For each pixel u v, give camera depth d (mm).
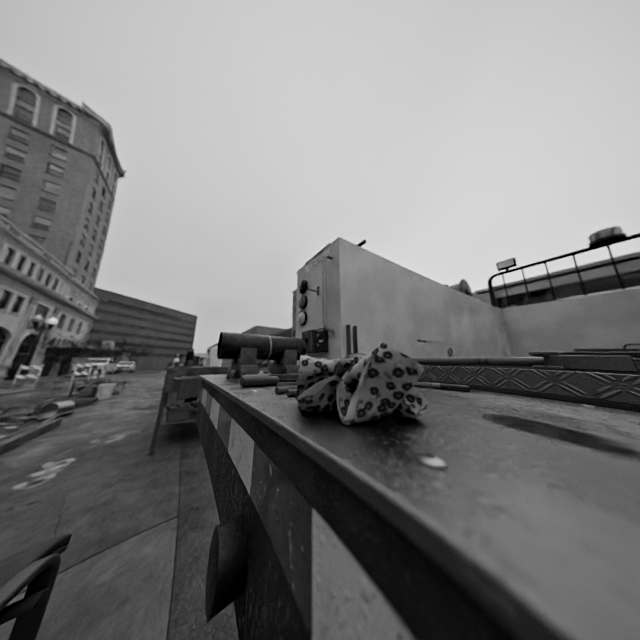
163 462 1837
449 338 1682
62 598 929
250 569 238
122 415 3575
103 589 927
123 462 1897
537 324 2337
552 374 452
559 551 79
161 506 1309
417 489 100
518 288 2558
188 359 2712
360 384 194
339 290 1069
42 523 1317
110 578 959
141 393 6121
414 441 159
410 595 98
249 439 298
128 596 888
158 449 2109
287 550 179
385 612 105
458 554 75
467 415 253
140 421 3147
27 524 1332
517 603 65
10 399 6373
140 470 1736
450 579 86
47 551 501
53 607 908
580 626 61
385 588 107
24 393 7605
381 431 179
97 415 3684
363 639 114
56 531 1242
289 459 197
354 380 227
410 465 122
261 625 203
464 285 2574
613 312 2038
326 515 145
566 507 102
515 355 2433
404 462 125
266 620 196
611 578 74
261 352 900
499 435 187
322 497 151
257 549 230
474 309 2104
